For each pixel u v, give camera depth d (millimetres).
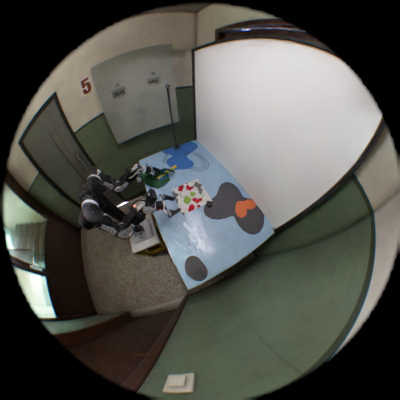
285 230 717
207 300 706
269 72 211
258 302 359
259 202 780
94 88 310
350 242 166
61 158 534
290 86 195
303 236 558
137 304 980
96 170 474
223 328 275
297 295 228
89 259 1184
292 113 278
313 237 476
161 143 1267
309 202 400
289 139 367
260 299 375
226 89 477
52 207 700
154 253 1255
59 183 673
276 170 527
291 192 490
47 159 358
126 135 859
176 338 270
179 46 321
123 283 1107
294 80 159
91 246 1304
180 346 204
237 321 289
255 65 225
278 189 569
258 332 172
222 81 449
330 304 77
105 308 817
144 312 929
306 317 109
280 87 234
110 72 258
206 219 767
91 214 350
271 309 256
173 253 654
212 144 994
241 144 674
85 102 355
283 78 188
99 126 655
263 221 756
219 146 912
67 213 1002
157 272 1245
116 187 675
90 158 843
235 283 820
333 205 313
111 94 442
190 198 844
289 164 434
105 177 555
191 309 625
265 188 667
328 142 204
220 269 609
